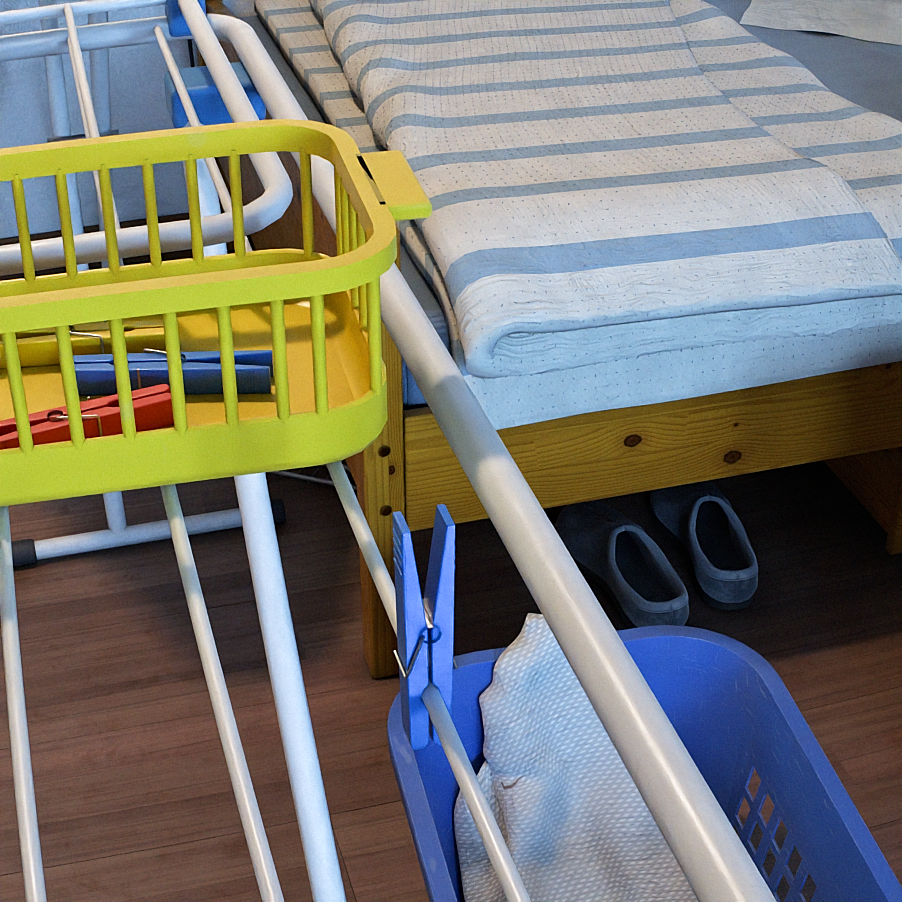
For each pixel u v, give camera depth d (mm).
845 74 2280
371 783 1609
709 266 1531
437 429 1591
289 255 566
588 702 1410
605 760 1413
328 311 561
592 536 1894
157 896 1467
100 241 580
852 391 1736
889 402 1762
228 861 1510
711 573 1846
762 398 1700
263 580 785
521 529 451
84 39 886
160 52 2551
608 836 1397
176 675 1752
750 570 1840
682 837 350
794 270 1552
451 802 1423
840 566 1940
